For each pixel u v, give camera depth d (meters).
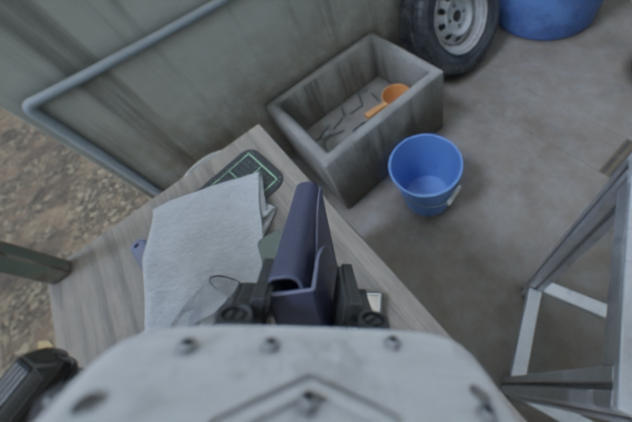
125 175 1.127
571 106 1.522
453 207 1.340
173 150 1.222
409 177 1.409
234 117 1.317
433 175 1.430
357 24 1.473
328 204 0.560
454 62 1.609
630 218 0.422
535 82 1.645
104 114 1.010
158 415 0.061
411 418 0.067
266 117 1.424
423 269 1.220
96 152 1.027
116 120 1.040
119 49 0.944
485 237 1.246
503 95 1.634
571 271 1.127
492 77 1.717
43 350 0.321
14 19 0.787
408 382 0.077
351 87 1.609
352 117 1.566
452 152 1.237
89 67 0.907
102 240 0.602
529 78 1.668
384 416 0.066
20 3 0.779
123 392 0.065
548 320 1.058
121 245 0.588
